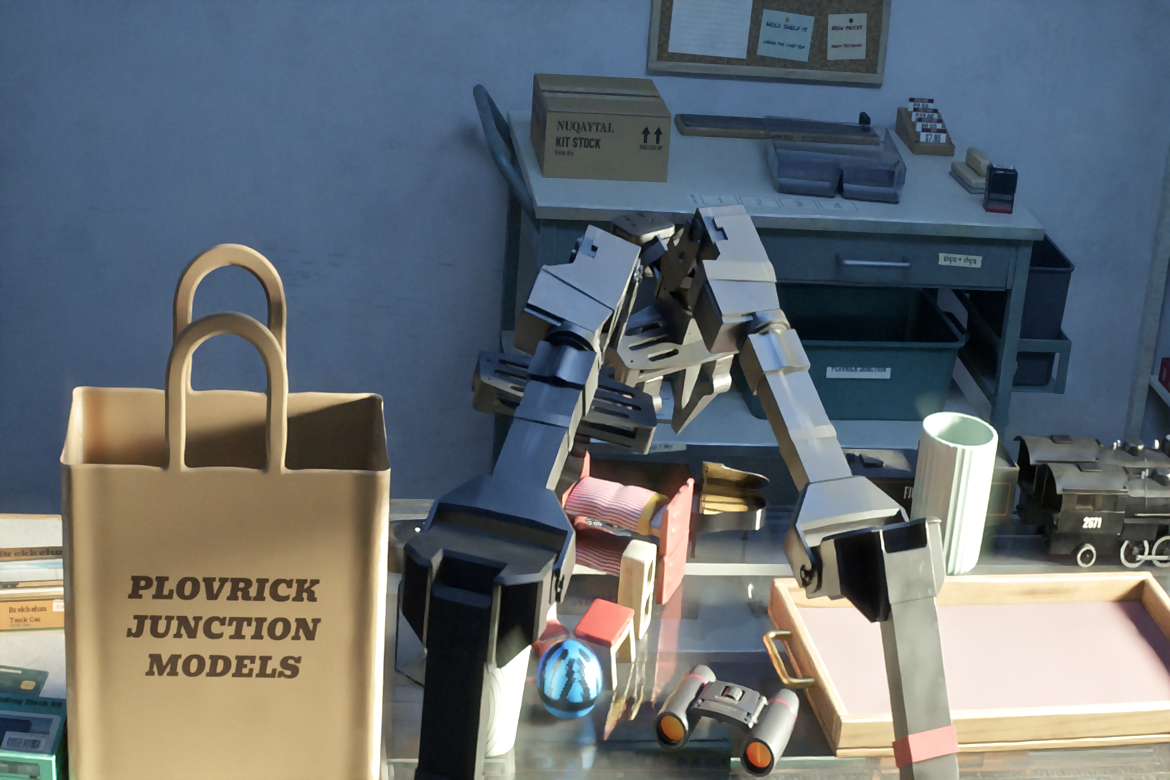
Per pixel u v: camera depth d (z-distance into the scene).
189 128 3.689
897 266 3.394
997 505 2.176
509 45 3.720
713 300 1.672
